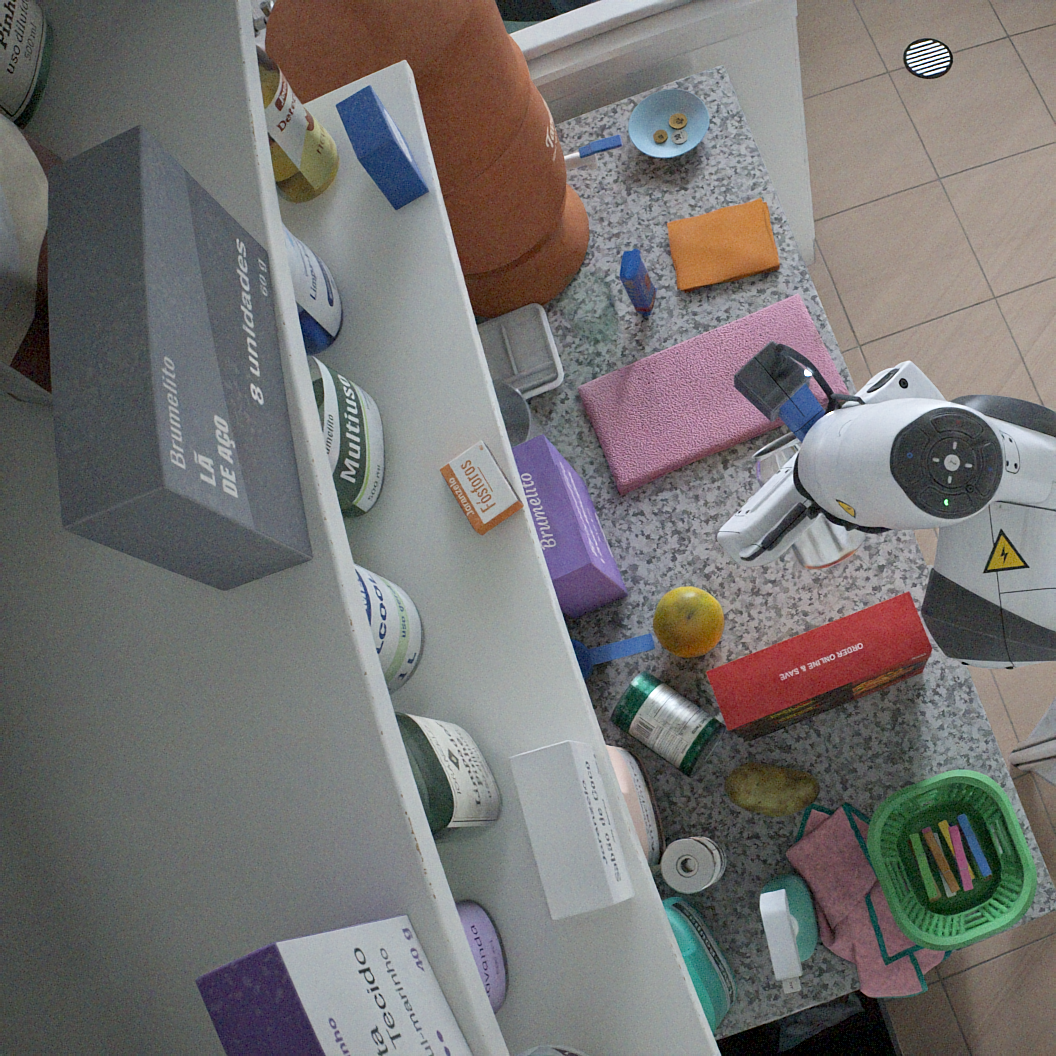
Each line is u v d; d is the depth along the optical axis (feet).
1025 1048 6.683
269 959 0.865
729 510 4.488
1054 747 5.261
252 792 1.200
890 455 2.356
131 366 0.971
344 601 1.253
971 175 8.026
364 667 1.237
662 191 4.811
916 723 4.301
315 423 1.338
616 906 2.300
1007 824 3.973
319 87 3.042
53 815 1.187
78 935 1.154
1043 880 4.165
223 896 1.171
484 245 4.022
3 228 1.102
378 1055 0.936
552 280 4.631
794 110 5.890
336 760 1.210
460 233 3.889
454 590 2.452
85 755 1.205
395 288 2.620
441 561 2.467
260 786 1.202
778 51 5.344
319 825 1.193
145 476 0.946
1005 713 7.166
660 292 4.701
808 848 4.125
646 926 2.291
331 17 3.028
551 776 2.163
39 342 1.192
